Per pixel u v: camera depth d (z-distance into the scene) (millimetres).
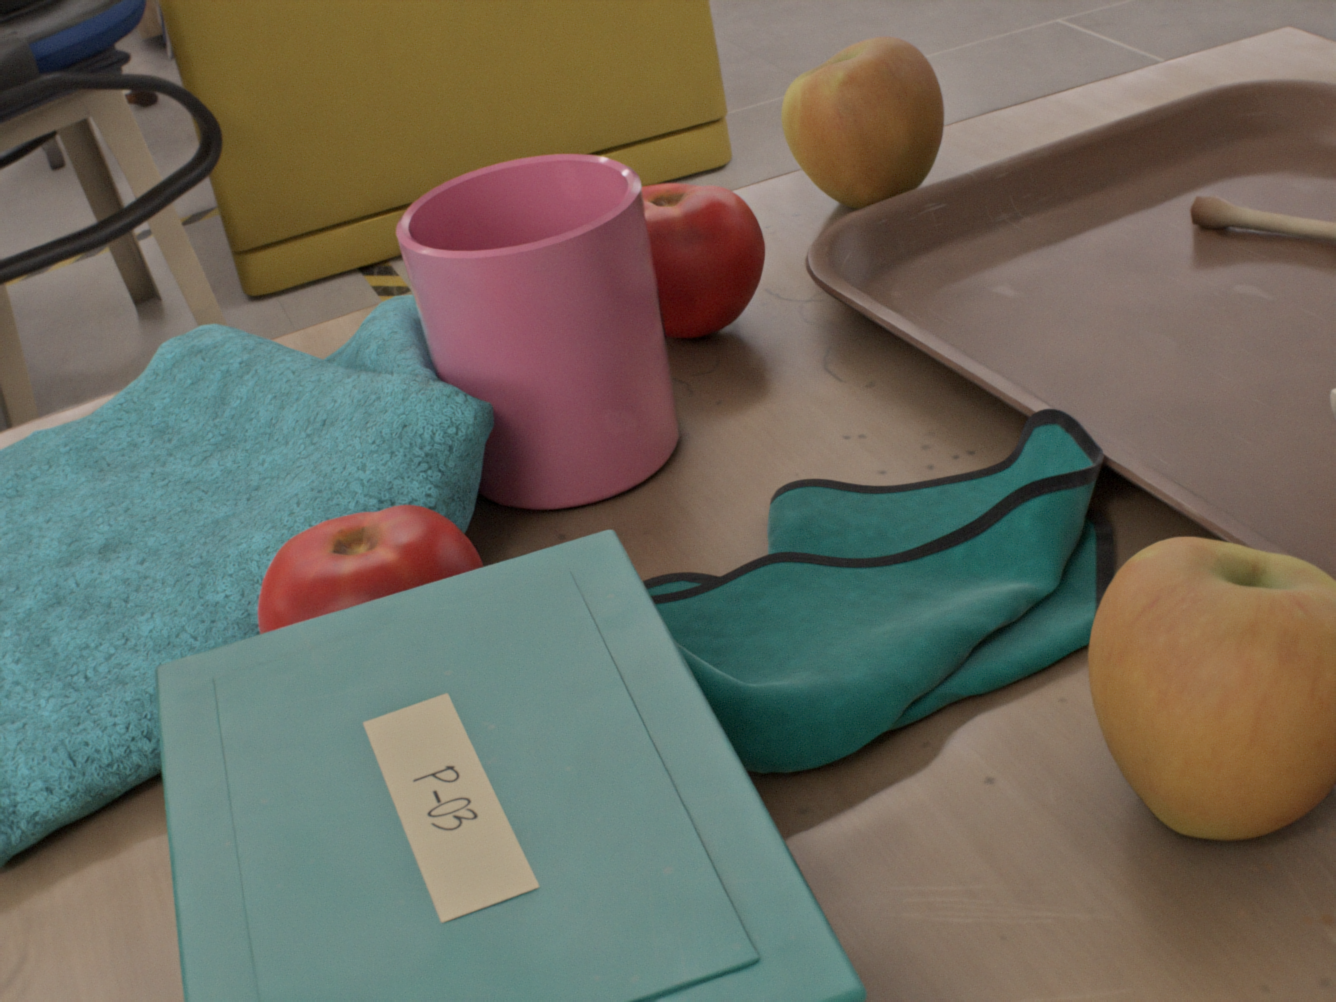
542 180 592
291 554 475
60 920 444
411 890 338
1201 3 3204
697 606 514
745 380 634
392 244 2707
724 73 3251
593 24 2644
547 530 570
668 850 336
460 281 534
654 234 632
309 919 335
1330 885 383
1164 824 410
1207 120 743
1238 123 746
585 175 585
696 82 2736
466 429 528
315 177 2622
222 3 2461
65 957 431
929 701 454
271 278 2672
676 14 2676
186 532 540
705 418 615
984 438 573
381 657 407
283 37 2511
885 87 705
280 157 2591
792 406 612
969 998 375
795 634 483
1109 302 632
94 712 482
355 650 411
